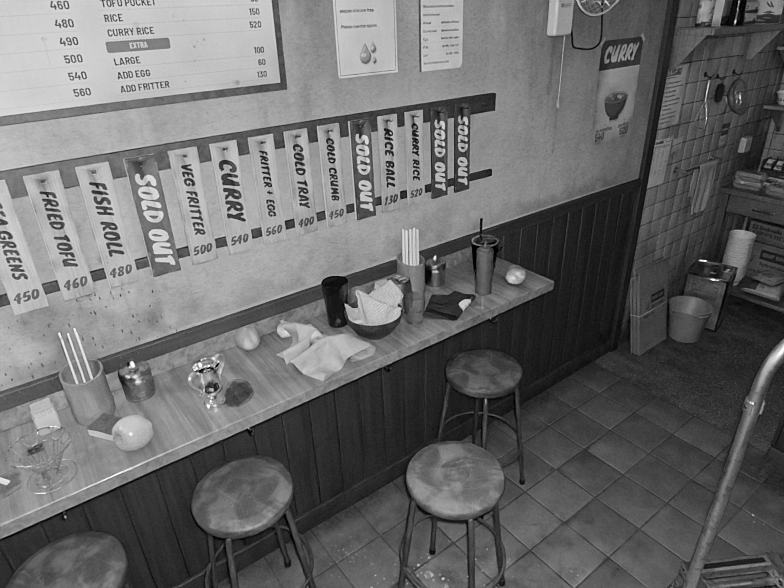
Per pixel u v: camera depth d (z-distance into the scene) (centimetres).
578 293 275.8
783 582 160.6
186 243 146.0
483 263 182.8
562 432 259.5
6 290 121.5
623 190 263.9
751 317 346.4
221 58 133.3
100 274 133.9
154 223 135.5
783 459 228.2
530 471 238.5
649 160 267.9
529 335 262.1
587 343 300.6
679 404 274.3
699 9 243.3
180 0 123.4
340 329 171.3
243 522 146.9
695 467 236.9
